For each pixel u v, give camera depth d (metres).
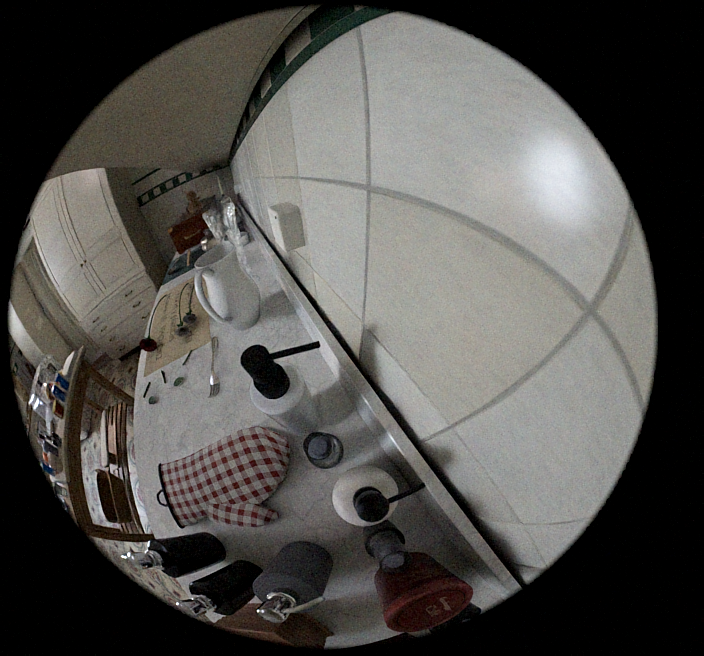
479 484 0.114
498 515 0.084
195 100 0.101
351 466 0.258
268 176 0.328
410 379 0.181
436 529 0.162
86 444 0.647
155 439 0.269
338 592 0.095
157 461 0.236
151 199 1.102
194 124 0.195
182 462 0.233
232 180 1.475
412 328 0.148
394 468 0.249
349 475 0.180
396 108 0.058
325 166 0.147
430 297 0.117
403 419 0.232
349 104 0.077
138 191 0.947
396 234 0.119
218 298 0.369
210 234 0.766
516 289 0.061
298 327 0.462
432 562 0.099
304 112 0.118
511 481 0.076
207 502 0.188
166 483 0.194
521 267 0.055
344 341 0.329
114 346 1.270
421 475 0.172
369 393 0.253
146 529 0.384
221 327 0.482
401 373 0.193
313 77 0.073
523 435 0.069
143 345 0.405
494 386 0.089
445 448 0.159
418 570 0.086
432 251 0.099
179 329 0.434
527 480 0.061
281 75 0.092
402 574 0.089
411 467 0.184
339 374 0.325
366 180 0.115
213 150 0.561
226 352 0.424
